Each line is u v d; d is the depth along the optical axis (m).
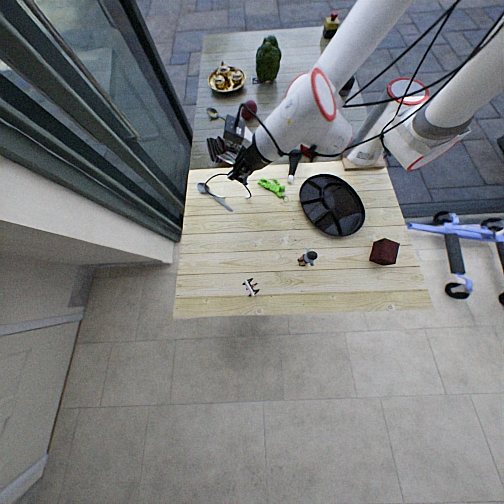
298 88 0.242
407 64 1.981
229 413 1.019
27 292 0.941
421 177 1.491
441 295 1.183
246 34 0.951
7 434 0.842
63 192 0.599
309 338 1.129
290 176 0.614
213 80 0.762
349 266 0.525
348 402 1.015
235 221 0.588
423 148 0.410
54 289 1.065
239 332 1.155
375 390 1.029
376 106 0.488
